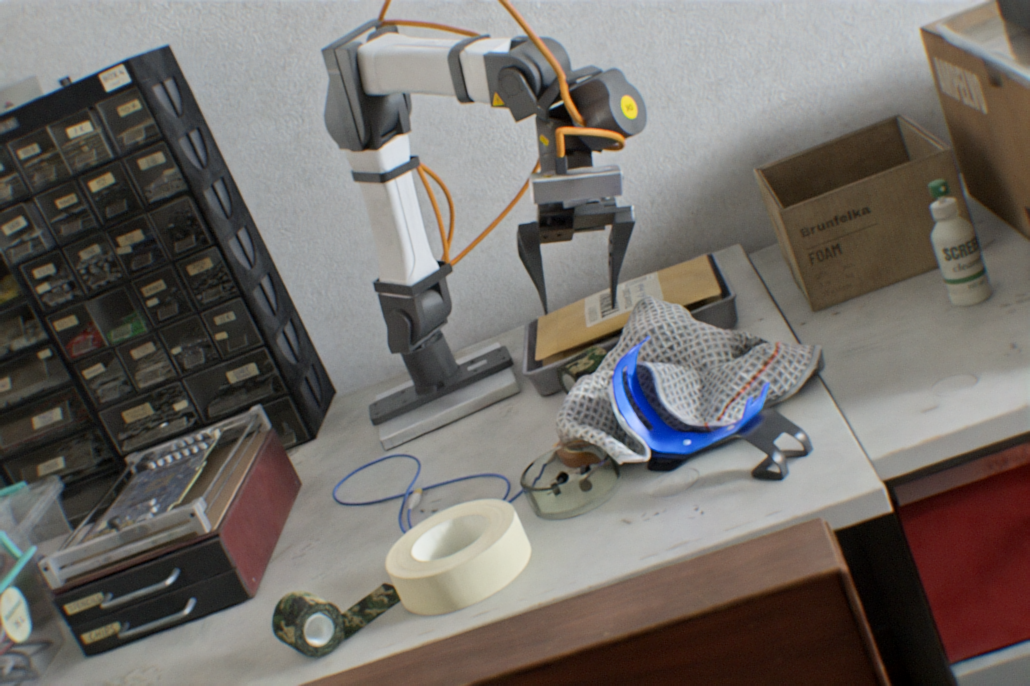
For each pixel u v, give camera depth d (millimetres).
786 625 861
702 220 1780
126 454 1739
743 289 1582
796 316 1482
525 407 1508
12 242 1665
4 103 1768
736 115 1729
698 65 1709
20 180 1619
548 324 1608
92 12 1721
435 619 1110
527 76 1281
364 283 1832
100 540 1302
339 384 1886
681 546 1054
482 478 1360
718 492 1116
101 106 1602
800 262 1450
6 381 1706
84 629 1322
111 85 1570
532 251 1291
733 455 1170
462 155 1764
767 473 1106
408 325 1561
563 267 1811
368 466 1539
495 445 1434
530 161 1763
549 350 1516
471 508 1197
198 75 1743
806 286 1459
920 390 1184
